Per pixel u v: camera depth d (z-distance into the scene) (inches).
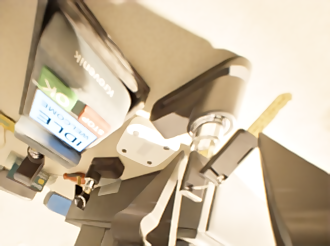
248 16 4.39
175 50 5.24
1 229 76.64
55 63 5.01
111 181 14.60
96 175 11.53
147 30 5.08
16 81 8.46
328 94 5.27
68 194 24.74
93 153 11.63
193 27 4.76
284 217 2.62
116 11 4.99
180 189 4.37
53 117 6.98
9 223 78.20
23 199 76.92
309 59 4.76
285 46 4.65
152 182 4.58
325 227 2.23
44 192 86.49
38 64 5.24
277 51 4.75
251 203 9.42
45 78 5.19
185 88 5.75
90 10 5.17
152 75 5.97
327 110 5.61
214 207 7.72
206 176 4.43
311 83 5.14
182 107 5.44
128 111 6.63
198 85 5.52
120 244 3.96
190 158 4.59
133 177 12.65
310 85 5.18
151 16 4.83
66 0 4.81
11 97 9.63
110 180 14.48
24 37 6.53
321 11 4.14
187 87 5.70
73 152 8.71
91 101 5.63
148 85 6.29
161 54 5.42
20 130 7.67
